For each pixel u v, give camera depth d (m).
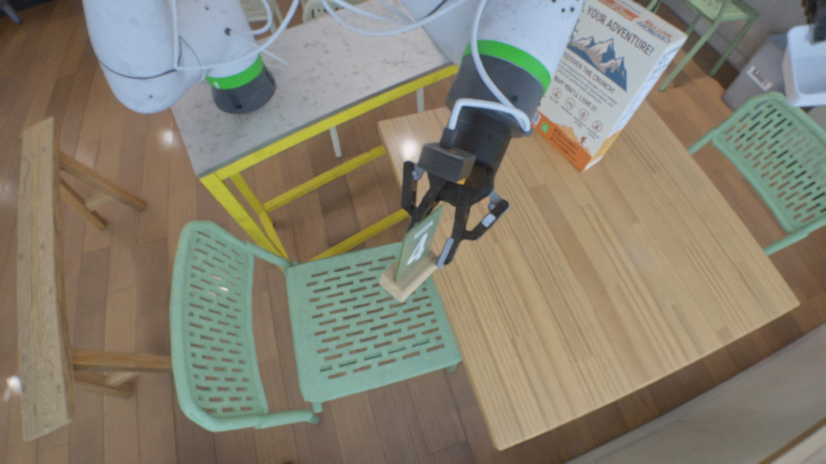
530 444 1.145
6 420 1.105
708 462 0.720
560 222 0.672
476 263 0.630
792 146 0.875
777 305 0.600
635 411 1.191
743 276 0.626
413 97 1.871
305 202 1.560
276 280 1.393
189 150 0.708
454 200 0.386
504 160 0.737
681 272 0.629
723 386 1.182
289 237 1.481
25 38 2.198
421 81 0.848
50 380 0.761
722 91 1.999
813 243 1.519
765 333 1.319
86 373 0.963
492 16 0.332
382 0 0.440
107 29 0.390
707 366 1.261
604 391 0.534
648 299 0.604
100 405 1.154
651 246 0.652
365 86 0.797
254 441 1.130
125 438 1.110
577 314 0.591
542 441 1.149
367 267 0.948
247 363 0.714
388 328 0.878
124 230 1.481
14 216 1.505
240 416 0.610
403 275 0.386
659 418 1.162
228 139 0.721
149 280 1.378
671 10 2.408
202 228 0.679
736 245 0.657
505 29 0.323
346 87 0.795
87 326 1.282
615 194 0.705
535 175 0.721
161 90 0.520
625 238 0.659
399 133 0.765
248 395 0.668
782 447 0.595
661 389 1.225
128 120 1.790
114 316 1.305
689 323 0.584
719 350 1.289
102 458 1.076
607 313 0.592
